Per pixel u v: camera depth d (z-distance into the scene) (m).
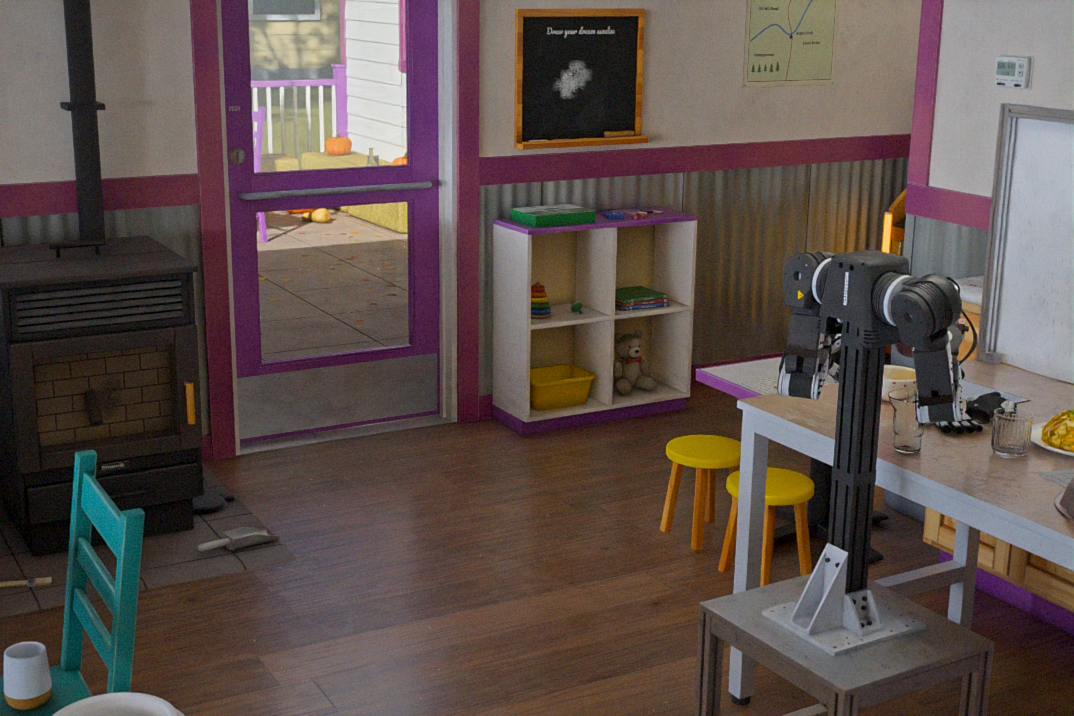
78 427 4.620
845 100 6.425
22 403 4.226
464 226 5.612
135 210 4.976
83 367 4.584
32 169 4.789
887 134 6.593
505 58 5.551
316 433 5.637
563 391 5.740
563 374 5.938
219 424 5.304
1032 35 4.545
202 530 4.639
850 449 2.866
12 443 4.307
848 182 6.528
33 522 4.336
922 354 2.693
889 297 2.692
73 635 2.758
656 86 5.918
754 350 6.500
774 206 6.363
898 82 6.553
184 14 4.915
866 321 2.733
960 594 3.938
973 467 2.985
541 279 5.832
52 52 4.735
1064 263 3.582
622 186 5.936
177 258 4.504
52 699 2.659
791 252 6.472
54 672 2.760
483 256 5.691
